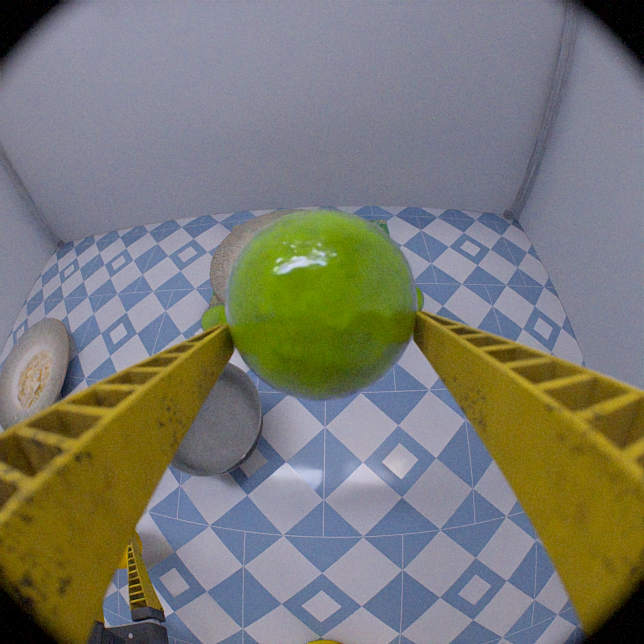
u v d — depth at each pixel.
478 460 0.367
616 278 0.336
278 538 0.329
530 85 0.370
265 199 0.673
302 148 0.562
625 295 0.317
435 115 0.478
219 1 0.284
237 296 0.075
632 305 0.301
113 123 0.459
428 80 0.416
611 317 0.354
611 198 0.316
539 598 0.225
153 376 0.057
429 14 0.300
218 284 0.502
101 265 0.645
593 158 0.333
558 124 0.399
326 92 0.457
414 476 0.366
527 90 0.382
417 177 0.608
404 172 0.600
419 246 0.601
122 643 0.101
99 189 0.599
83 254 0.684
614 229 0.325
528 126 0.451
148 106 0.445
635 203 0.261
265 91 0.453
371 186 0.638
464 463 0.368
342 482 0.369
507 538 0.296
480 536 0.305
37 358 0.468
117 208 0.659
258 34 0.352
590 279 0.407
